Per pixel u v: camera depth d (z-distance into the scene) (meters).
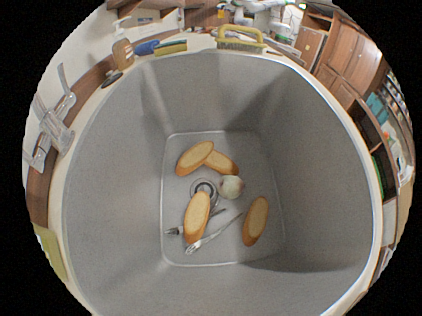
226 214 0.344
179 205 0.348
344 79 0.643
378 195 0.074
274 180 0.397
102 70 0.159
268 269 0.200
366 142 0.637
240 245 0.303
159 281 0.156
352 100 0.571
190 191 0.369
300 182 0.269
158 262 0.231
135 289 0.094
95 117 0.112
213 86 0.308
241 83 0.303
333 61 0.657
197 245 0.295
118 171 0.176
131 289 0.088
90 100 0.143
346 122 0.142
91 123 0.106
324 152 0.189
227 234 0.318
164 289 0.129
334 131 0.157
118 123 0.174
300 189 0.268
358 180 0.106
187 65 0.241
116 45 0.122
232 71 0.268
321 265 0.121
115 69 0.214
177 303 0.093
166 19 0.411
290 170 0.313
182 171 0.378
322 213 0.185
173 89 0.298
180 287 0.147
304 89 0.213
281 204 0.353
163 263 0.244
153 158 0.335
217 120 0.429
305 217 0.238
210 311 0.081
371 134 0.622
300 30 0.720
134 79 0.201
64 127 0.071
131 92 0.202
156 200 0.325
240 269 0.231
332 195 0.165
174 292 0.126
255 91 0.327
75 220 0.061
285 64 0.231
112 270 0.086
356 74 0.419
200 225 0.295
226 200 0.363
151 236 0.251
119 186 0.175
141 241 0.202
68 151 0.085
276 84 0.295
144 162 0.280
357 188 0.107
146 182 0.281
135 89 0.215
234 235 0.317
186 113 0.385
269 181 0.396
